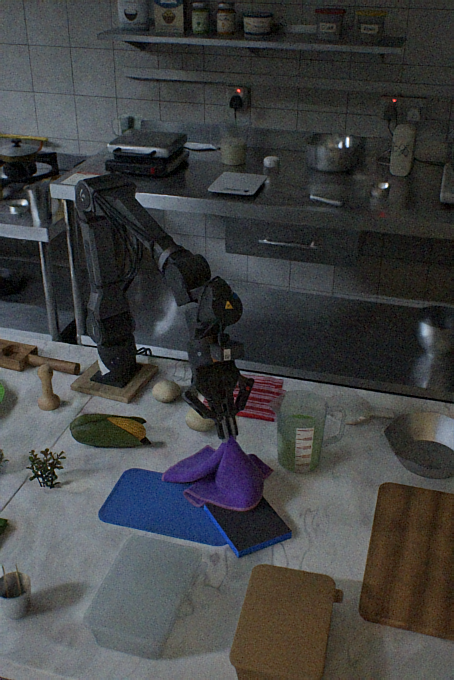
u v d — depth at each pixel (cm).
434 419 145.7
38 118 348.0
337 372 287.2
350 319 324.2
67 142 349.5
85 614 109.6
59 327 321.5
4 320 326.8
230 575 116.0
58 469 134.4
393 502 128.3
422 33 287.1
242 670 97.0
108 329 153.6
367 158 309.2
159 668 101.8
